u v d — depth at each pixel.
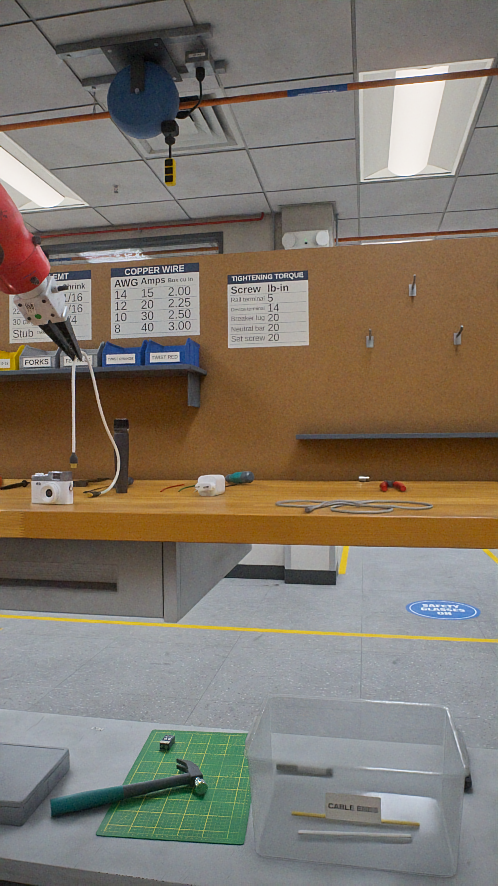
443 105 3.074
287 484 1.476
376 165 3.723
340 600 3.782
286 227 4.234
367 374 1.585
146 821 1.237
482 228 4.702
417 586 4.116
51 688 2.458
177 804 1.296
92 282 1.728
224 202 4.157
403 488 1.226
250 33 2.406
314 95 2.856
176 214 4.370
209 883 1.061
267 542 0.889
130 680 2.540
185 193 3.998
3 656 2.828
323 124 3.125
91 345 1.729
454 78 2.503
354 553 5.333
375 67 2.636
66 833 1.201
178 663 2.733
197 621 3.370
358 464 1.590
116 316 1.715
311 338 1.612
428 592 3.951
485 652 2.826
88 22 2.327
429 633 3.117
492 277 1.526
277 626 3.267
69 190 3.943
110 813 1.264
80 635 3.136
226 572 1.301
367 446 1.586
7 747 1.447
